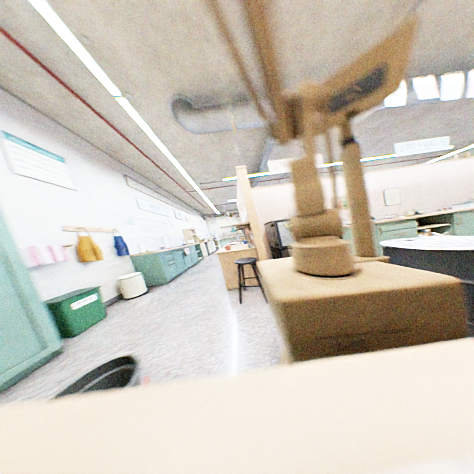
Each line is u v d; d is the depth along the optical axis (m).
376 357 0.074
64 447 0.056
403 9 1.134
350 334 0.228
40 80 1.250
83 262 1.551
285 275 0.342
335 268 0.278
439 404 0.053
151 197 3.290
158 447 0.053
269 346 0.757
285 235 1.644
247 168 3.501
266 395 0.064
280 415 0.057
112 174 2.290
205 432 0.055
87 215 1.725
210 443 0.052
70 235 1.495
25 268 0.870
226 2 0.977
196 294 1.644
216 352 0.767
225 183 4.274
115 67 1.235
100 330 1.160
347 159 0.355
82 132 1.830
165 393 0.072
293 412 0.057
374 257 0.366
